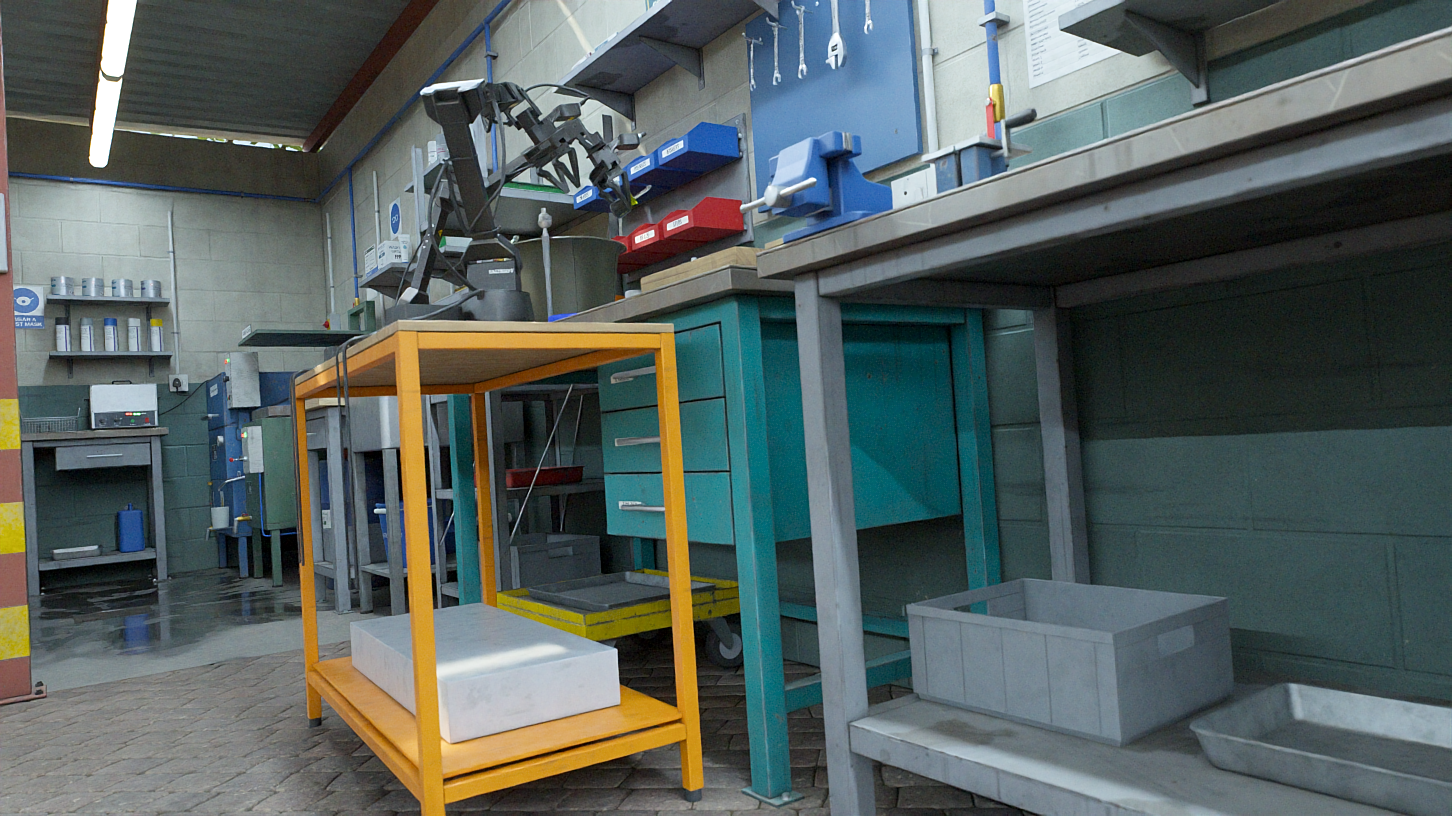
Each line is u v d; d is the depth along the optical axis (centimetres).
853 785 139.5
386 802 169.4
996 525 195.5
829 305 142.5
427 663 137.0
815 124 234.5
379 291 511.8
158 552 551.0
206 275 611.2
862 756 140.9
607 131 321.1
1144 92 168.2
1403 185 110.7
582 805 161.8
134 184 586.4
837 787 141.3
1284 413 151.4
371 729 169.6
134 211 589.8
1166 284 158.7
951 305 163.1
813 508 143.3
